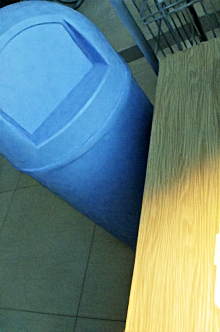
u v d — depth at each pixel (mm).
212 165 493
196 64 646
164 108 627
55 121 794
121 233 1161
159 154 567
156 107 641
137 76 2188
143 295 439
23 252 1848
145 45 816
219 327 363
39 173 861
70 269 1586
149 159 574
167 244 462
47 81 793
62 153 802
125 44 2529
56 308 1501
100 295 1410
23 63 742
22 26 708
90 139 793
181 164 528
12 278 1780
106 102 791
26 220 1996
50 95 813
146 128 925
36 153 796
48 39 752
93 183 902
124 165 899
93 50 789
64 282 1562
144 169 950
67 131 763
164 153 562
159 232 480
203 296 393
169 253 452
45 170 841
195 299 397
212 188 471
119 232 1156
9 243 1965
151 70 2136
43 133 795
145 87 2068
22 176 2300
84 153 810
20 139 759
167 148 565
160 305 417
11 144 776
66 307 1473
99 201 972
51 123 800
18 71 744
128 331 421
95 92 766
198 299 395
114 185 927
